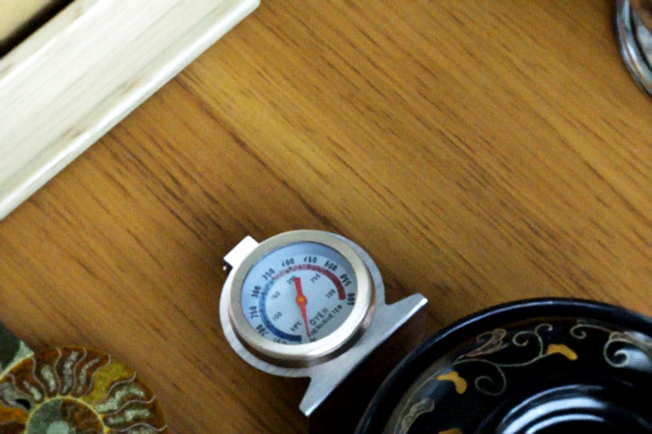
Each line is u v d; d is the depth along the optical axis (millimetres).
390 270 662
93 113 666
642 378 563
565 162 682
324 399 602
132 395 625
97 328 647
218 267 658
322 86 687
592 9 707
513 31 701
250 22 696
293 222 666
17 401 623
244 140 677
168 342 647
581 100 692
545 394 548
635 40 694
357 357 608
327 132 680
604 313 590
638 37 693
